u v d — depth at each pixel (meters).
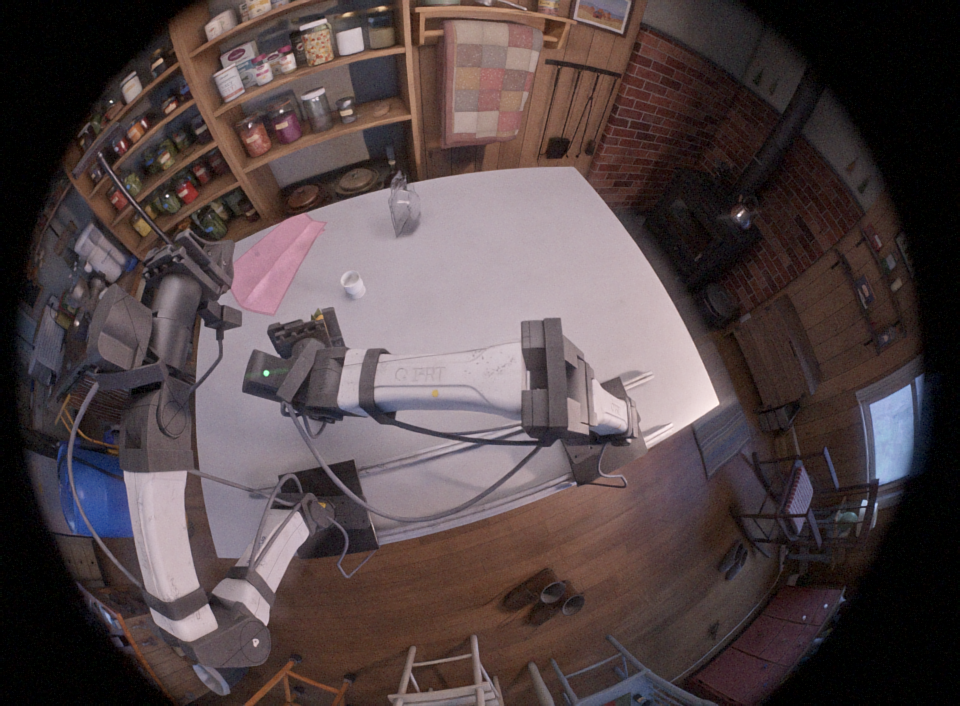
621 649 0.837
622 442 0.446
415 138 0.904
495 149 1.331
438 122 1.089
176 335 0.191
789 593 0.714
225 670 0.548
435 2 0.445
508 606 1.062
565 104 1.103
